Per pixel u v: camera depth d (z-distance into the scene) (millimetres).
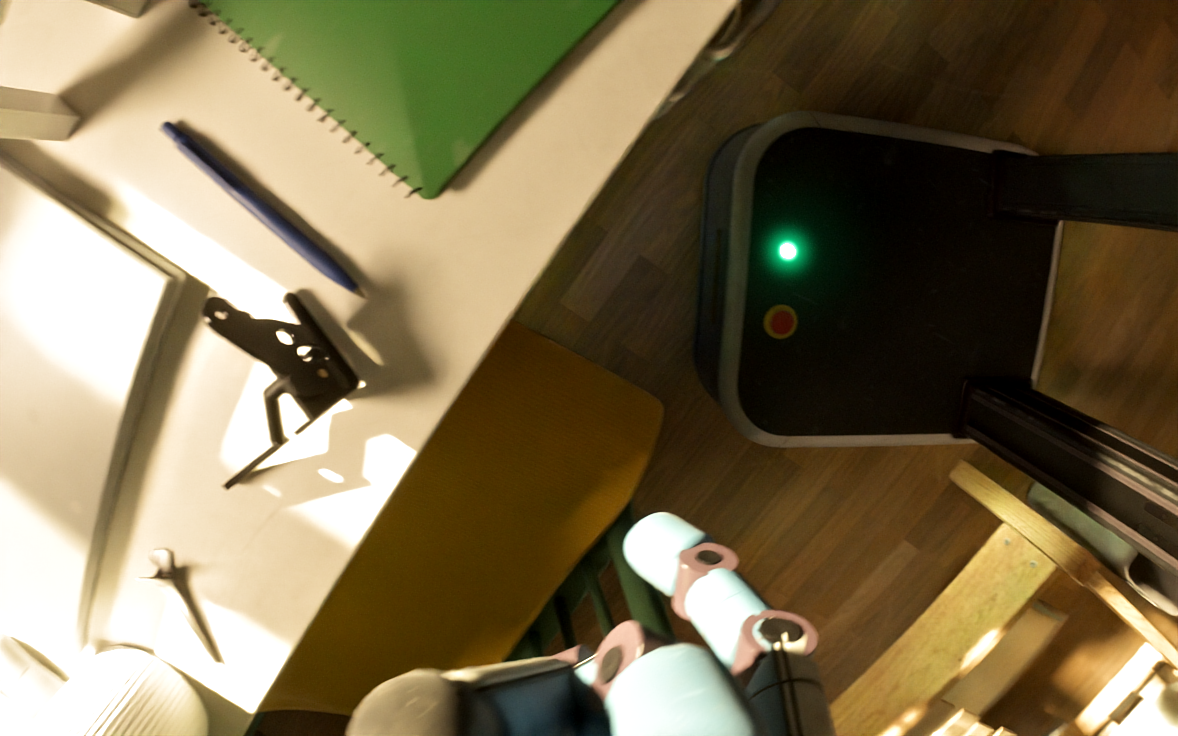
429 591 618
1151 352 1109
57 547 298
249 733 1104
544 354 581
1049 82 953
